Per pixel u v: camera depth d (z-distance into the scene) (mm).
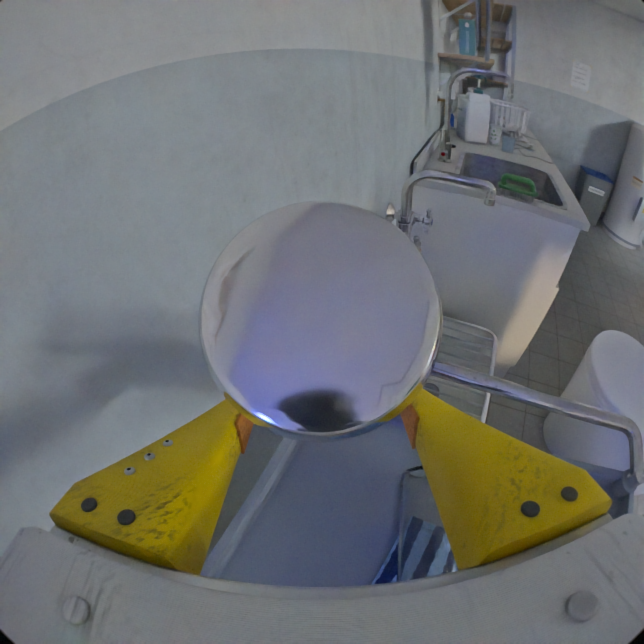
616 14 767
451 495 57
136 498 50
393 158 692
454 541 51
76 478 168
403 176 826
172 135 183
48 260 131
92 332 173
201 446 74
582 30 1154
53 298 140
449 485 60
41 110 90
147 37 123
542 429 1095
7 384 114
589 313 1510
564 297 1638
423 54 725
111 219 165
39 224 118
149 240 200
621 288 1622
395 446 360
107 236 167
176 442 75
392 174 718
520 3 1316
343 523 298
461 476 58
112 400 199
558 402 298
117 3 88
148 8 108
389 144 636
